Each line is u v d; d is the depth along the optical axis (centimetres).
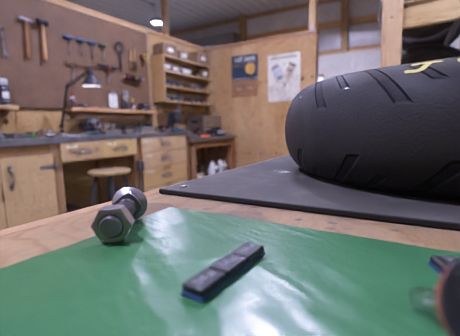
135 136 282.9
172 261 16.7
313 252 17.7
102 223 18.9
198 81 464.2
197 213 25.9
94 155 247.3
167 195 33.5
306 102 35.8
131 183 292.5
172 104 418.7
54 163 221.0
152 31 378.5
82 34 297.5
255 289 13.7
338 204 26.0
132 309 12.4
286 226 22.1
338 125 30.2
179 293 13.5
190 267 16.0
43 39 262.0
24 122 259.1
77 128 301.8
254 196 29.4
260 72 433.5
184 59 407.5
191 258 17.1
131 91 353.9
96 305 12.7
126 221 19.3
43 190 213.7
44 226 23.6
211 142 401.6
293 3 703.0
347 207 25.0
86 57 302.8
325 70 684.7
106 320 11.7
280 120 427.6
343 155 30.4
